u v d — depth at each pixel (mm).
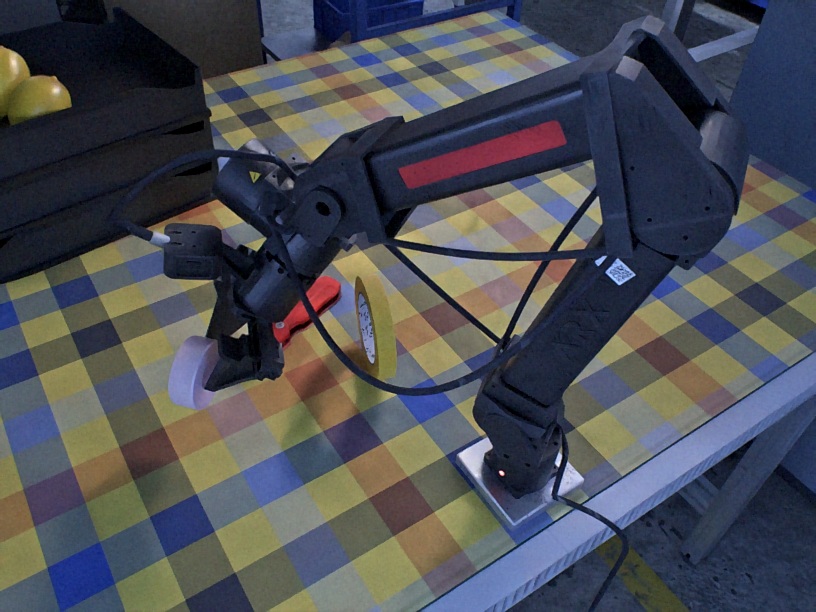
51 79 812
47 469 682
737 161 389
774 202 1044
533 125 409
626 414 753
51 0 3725
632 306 464
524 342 441
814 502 1706
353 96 1231
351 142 529
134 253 913
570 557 661
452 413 746
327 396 757
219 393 755
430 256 929
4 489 665
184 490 670
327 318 841
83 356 785
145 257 908
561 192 1044
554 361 529
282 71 1289
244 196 561
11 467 682
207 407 741
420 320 843
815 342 839
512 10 2578
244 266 602
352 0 2205
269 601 598
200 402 656
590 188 1054
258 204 562
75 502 658
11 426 716
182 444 707
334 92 1239
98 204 885
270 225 547
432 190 474
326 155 519
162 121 881
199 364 632
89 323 822
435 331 831
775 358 819
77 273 882
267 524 648
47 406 735
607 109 365
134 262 901
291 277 537
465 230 971
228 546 632
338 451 708
